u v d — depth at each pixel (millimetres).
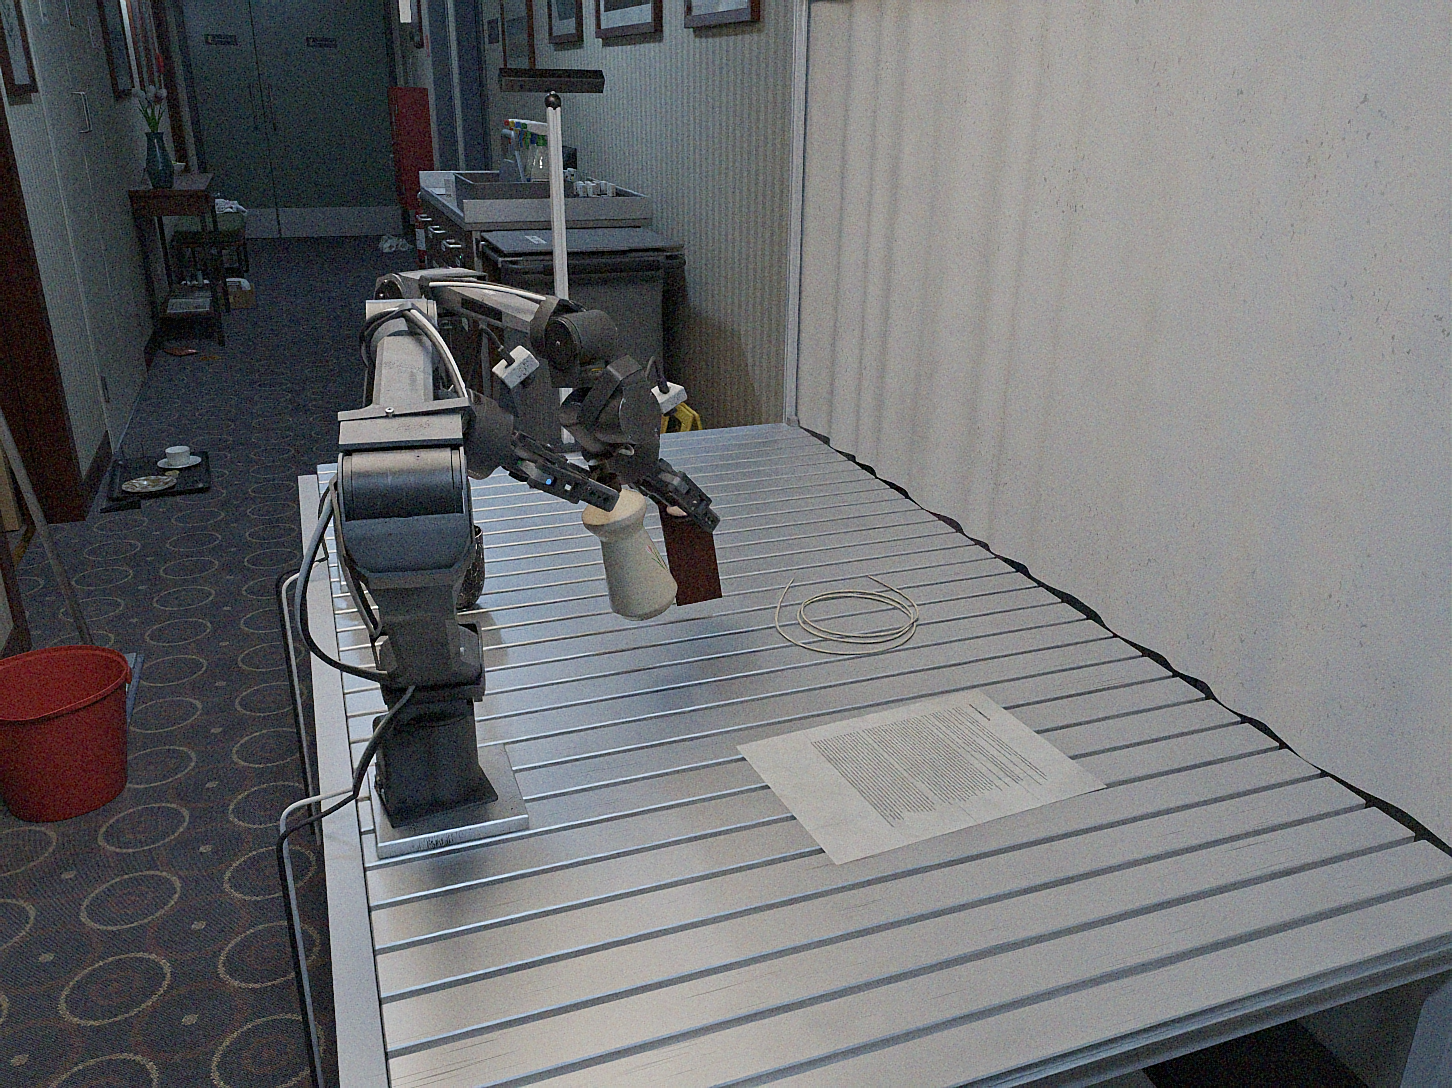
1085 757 1179
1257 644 1219
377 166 10338
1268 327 1167
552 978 869
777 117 2650
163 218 7214
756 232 2852
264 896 2038
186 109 9690
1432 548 1018
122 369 4846
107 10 5798
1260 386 1187
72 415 3777
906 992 860
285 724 2578
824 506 1850
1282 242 1138
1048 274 1493
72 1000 1807
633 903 949
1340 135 1052
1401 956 919
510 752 1160
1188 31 1219
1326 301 1087
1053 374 1501
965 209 1648
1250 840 1041
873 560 1641
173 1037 1739
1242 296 1185
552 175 1940
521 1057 799
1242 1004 866
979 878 985
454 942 904
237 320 6823
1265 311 1167
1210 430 1253
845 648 1383
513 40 5345
